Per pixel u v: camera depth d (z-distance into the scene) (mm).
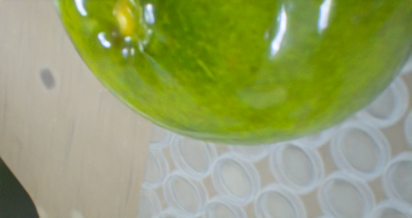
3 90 253
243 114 140
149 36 138
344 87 138
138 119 223
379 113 179
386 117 178
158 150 222
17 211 137
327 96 138
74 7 146
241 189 209
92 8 144
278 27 130
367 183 186
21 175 261
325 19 129
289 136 147
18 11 237
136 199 233
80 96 233
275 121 141
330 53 132
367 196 187
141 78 143
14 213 136
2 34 245
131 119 224
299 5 128
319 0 128
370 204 187
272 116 140
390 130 178
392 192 183
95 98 230
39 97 244
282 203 202
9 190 137
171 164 221
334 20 130
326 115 143
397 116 176
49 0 228
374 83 142
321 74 135
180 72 137
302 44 131
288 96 137
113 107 227
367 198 187
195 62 135
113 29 144
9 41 244
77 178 245
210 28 132
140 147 225
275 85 135
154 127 220
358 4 130
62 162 247
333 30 130
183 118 145
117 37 144
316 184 195
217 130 145
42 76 240
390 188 183
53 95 240
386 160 181
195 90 138
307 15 129
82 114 235
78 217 251
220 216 216
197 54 134
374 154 183
